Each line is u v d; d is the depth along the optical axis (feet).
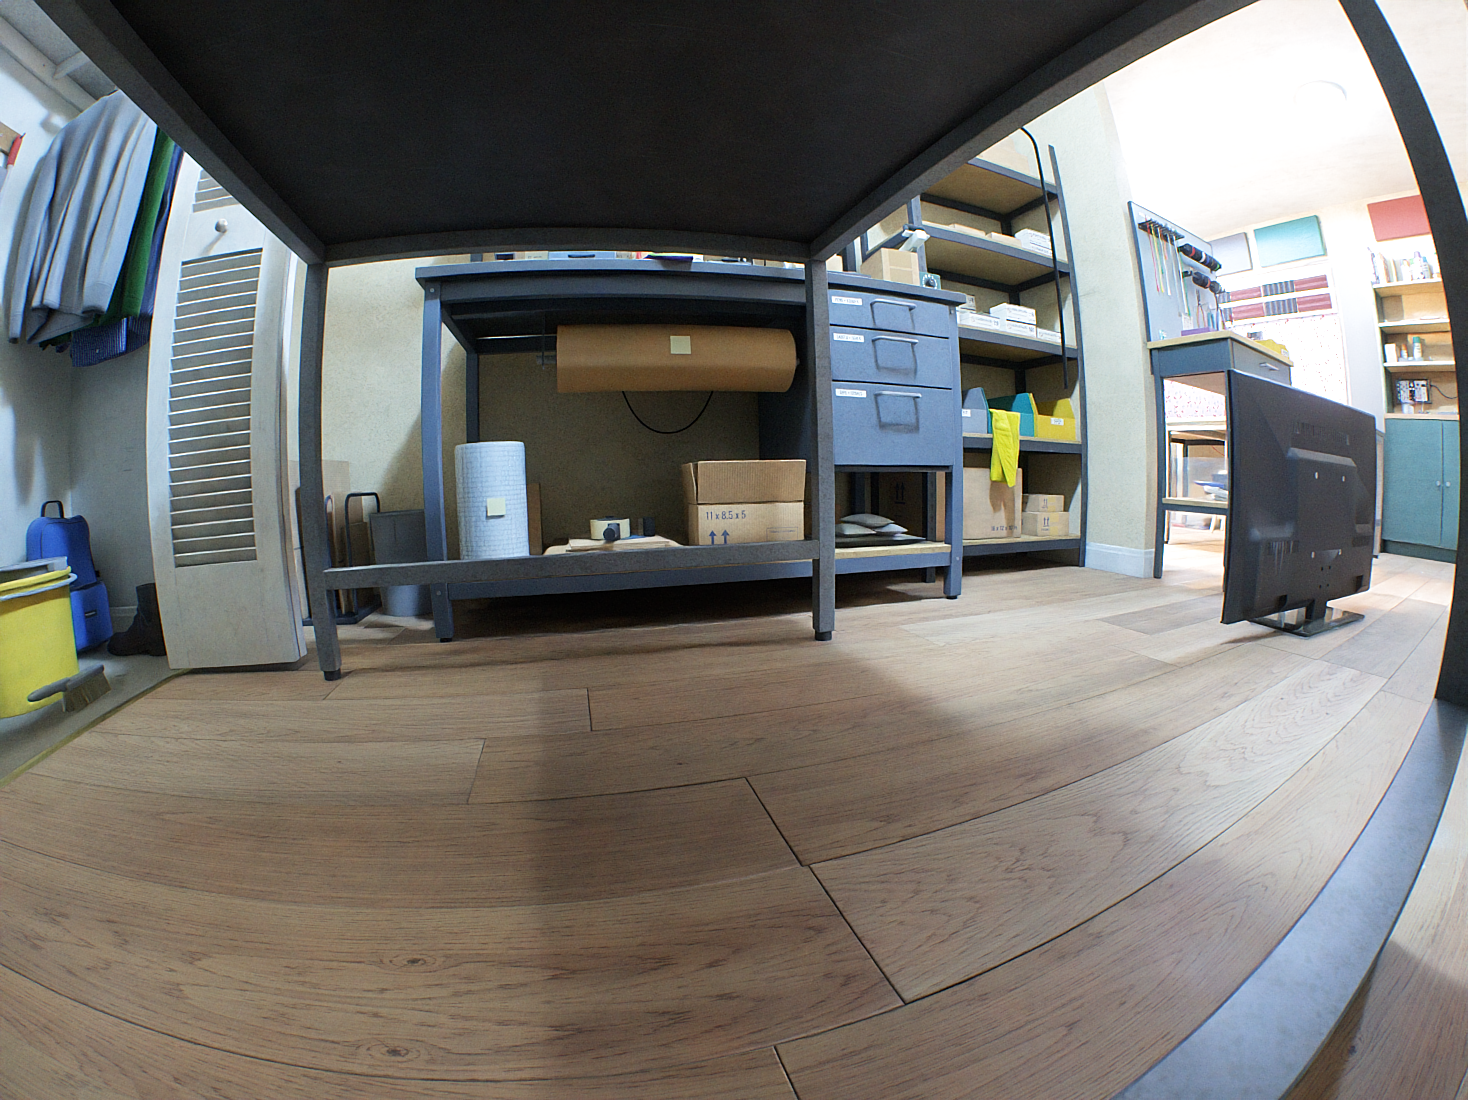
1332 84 3.660
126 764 1.716
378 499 5.635
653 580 4.595
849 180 2.806
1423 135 0.396
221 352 2.919
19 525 2.579
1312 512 3.213
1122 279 5.703
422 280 3.799
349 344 5.546
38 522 2.629
